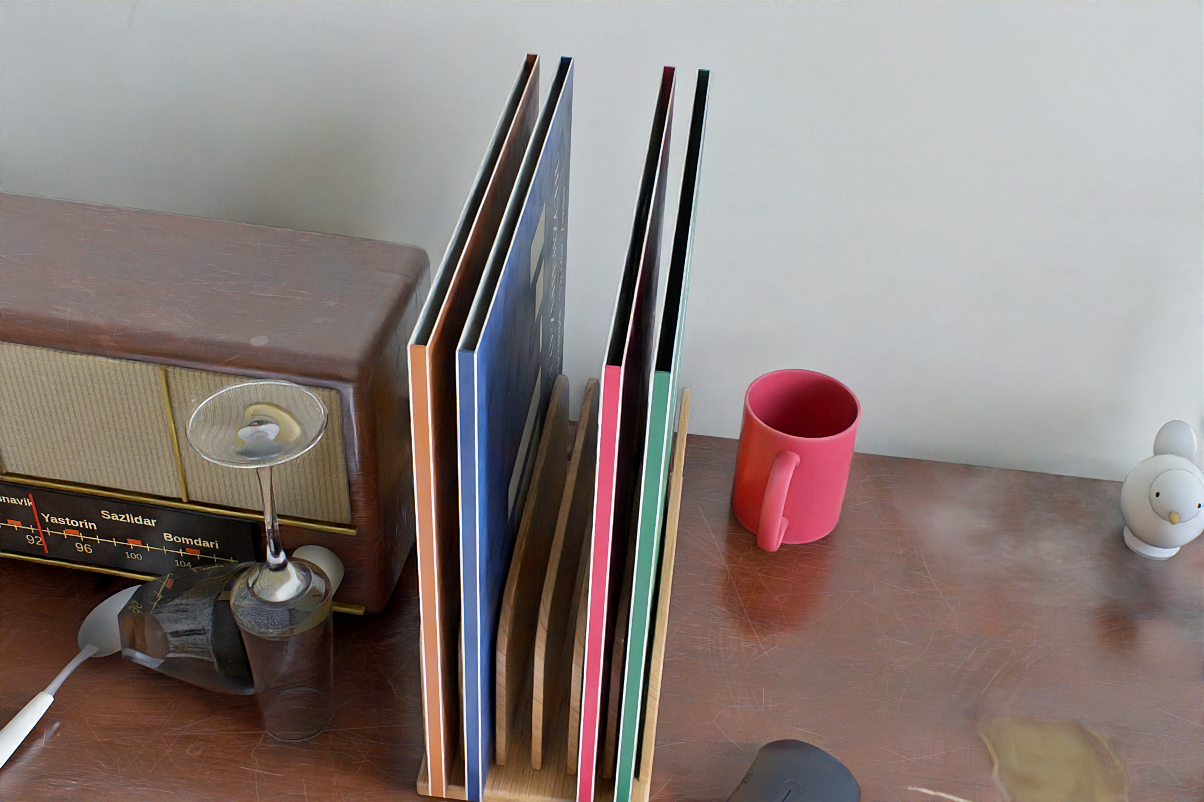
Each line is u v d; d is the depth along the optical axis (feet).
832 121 2.999
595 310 3.380
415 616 2.932
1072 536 3.234
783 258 3.226
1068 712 2.806
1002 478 3.393
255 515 2.704
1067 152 2.978
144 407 2.584
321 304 2.613
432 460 2.020
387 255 2.764
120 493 2.736
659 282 3.308
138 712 2.694
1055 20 2.805
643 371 2.677
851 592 3.052
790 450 2.996
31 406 2.634
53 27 3.085
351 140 3.170
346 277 2.692
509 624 2.396
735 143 3.059
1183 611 3.053
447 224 3.279
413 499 2.959
